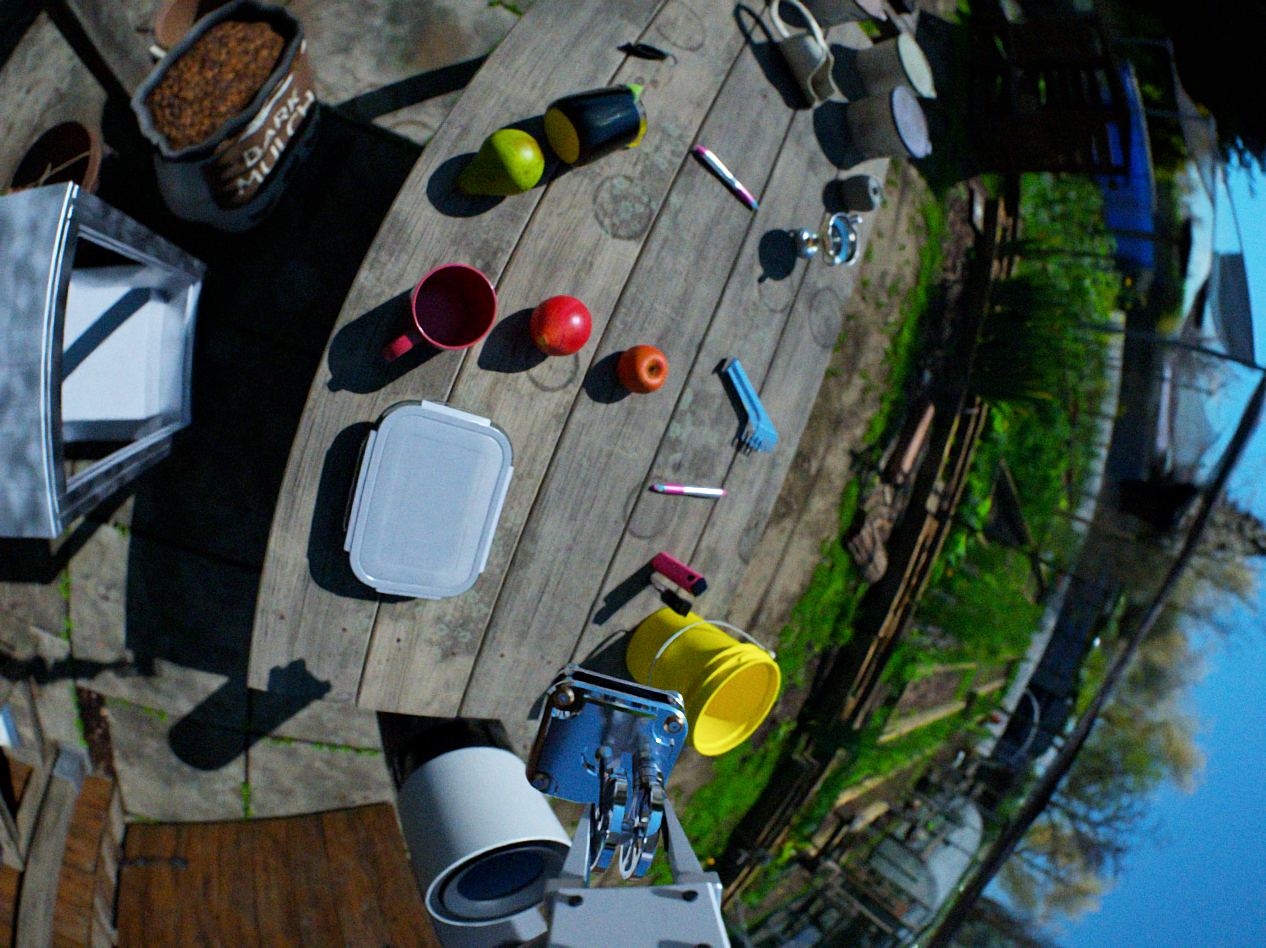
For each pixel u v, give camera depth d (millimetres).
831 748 3158
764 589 2242
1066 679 10199
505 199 477
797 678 2659
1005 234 2729
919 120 659
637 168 545
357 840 1237
